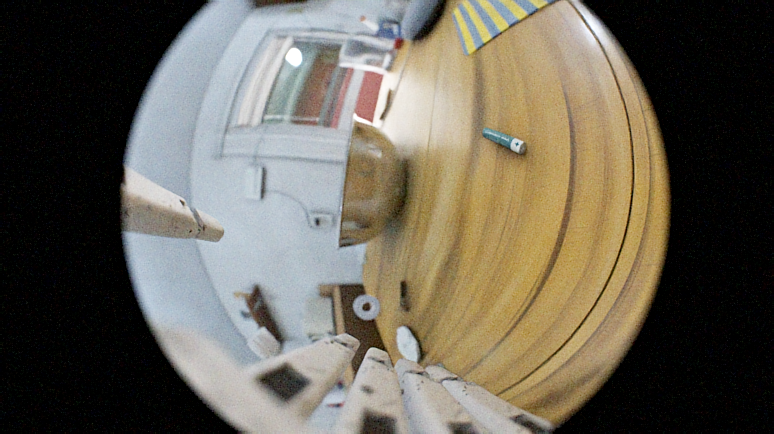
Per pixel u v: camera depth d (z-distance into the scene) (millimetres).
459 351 102
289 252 706
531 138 74
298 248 724
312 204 714
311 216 695
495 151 108
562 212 54
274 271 681
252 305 511
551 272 55
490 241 109
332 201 752
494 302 90
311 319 553
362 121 213
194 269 328
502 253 95
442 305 148
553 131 56
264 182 586
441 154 183
